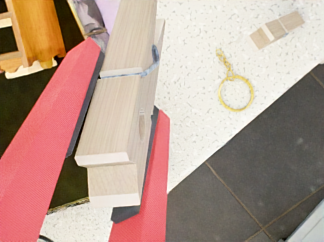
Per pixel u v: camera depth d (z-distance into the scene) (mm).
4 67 385
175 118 423
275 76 382
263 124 1300
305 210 1310
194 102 413
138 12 146
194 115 415
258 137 1313
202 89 407
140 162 113
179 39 405
